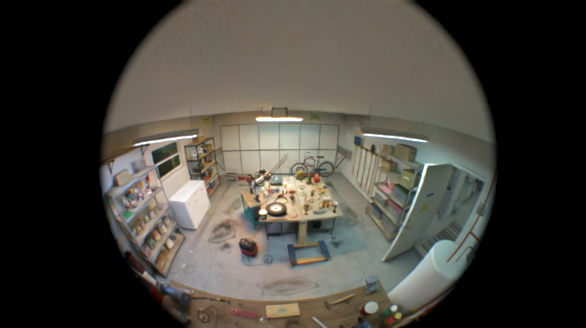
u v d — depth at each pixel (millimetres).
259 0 81
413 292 634
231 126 5153
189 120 3313
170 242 1827
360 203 4064
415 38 101
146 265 1003
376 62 247
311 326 649
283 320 711
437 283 439
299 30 161
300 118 3667
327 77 457
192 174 3443
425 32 74
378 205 3064
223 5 74
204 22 95
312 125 5565
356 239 2724
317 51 244
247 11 99
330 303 875
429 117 986
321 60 296
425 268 665
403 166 2733
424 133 2056
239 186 4897
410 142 2480
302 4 95
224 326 512
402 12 62
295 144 5733
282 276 1922
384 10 74
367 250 2385
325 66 339
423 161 2132
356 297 908
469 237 780
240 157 5581
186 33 101
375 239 2643
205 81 399
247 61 290
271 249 2500
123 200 932
